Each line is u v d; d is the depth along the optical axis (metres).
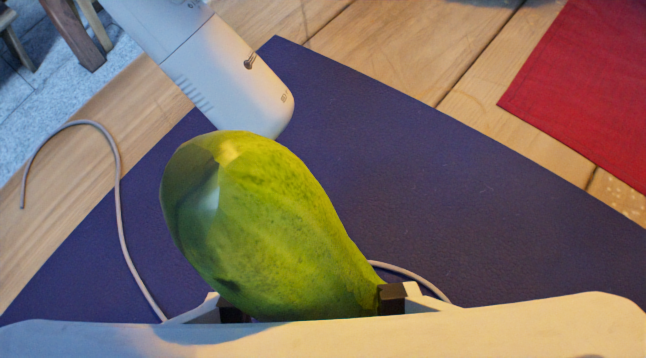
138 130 0.427
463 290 0.319
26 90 1.836
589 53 0.420
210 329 0.143
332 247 0.158
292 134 0.398
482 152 0.371
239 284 0.143
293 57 0.443
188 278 0.344
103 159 0.415
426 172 0.367
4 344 0.126
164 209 0.135
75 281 0.351
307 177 0.146
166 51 0.188
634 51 0.417
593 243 0.322
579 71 0.409
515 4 0.464
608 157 0.360
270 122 0.205
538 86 0.404
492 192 0.353
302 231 0.142
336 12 0.478
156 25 0.182
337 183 0.371
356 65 0.436
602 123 0.378
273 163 0.135
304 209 0.141
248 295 0.147
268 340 0.136
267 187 0.132
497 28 0.447
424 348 0.126
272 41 0.458
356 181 0.370
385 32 0.455
